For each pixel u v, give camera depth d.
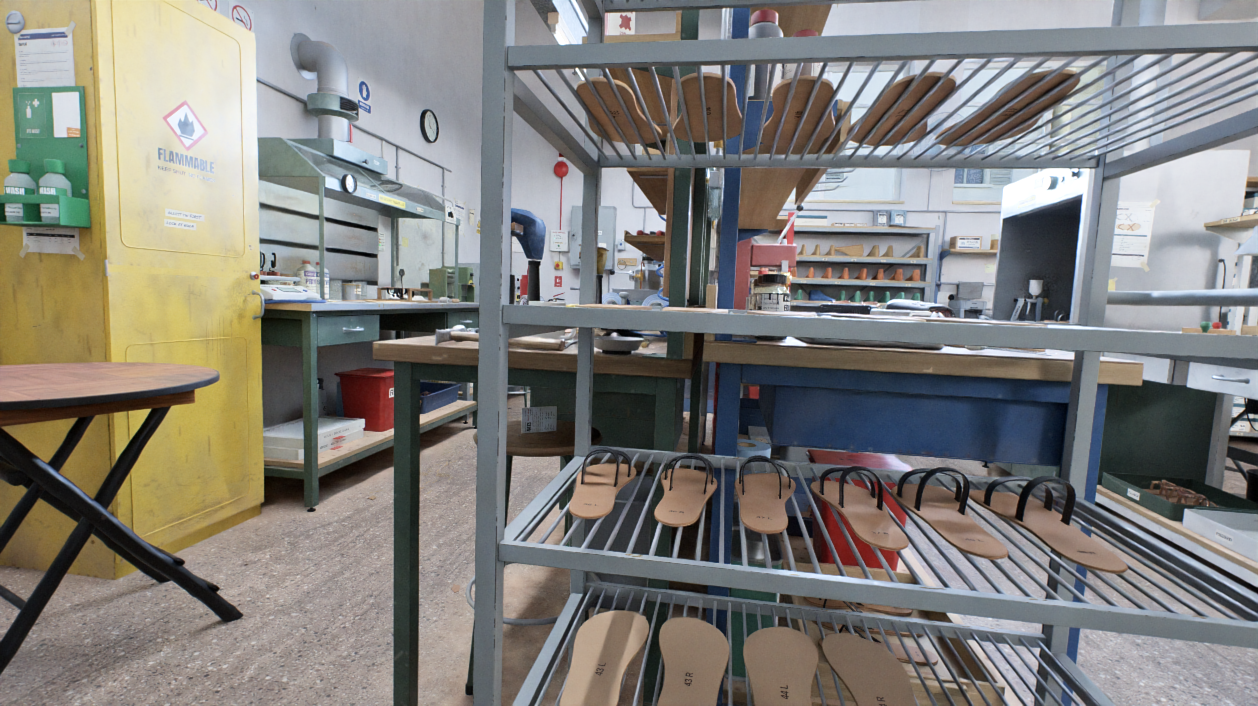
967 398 1.046
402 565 1.269
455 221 3.993
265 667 1.484
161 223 1.951
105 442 1.843
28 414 1.247
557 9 3.106
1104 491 2.595
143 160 1.880
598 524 0.708
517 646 1.614
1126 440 2.791
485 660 0.643
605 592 1.061
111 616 1.681
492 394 0.615
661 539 1.168
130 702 1.342
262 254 2.739
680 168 1.047
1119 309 2.748
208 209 2.124
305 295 2.652
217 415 2.209
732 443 1.078
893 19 5.151
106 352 1.818
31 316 1.849
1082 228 2.748
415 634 1.306
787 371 1.057
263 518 2.430
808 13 1.228
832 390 1.083
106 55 1.753
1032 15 4.973
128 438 1.880
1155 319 2.727
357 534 2.308
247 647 1.563
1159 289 2.714
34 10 1.751
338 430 2.840
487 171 0.595
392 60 4.092
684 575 0.600
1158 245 2.699
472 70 5.334
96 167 1.763
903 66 0.572
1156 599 0.573
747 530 1.323
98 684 1.398
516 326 0.653
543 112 0.706
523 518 0.747
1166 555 0.716
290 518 2.441
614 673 0.823
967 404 1.046
